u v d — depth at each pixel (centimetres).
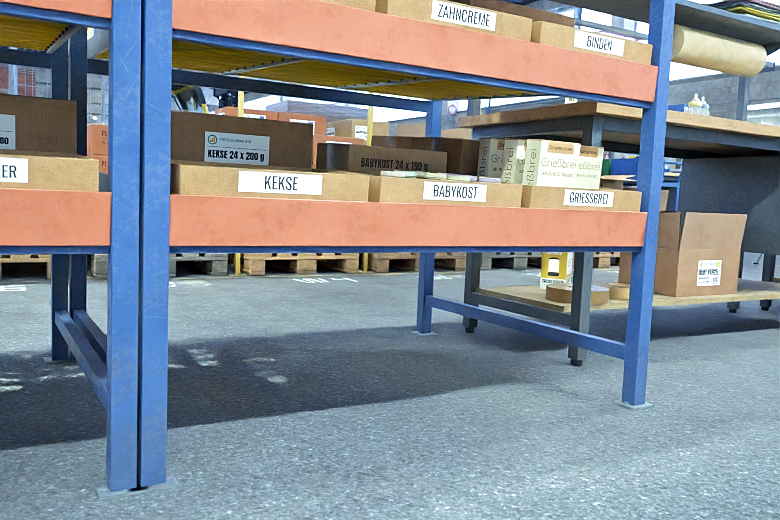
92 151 462.2
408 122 3121.7
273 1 130.7
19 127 137.4
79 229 118.2
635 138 304.0
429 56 149.2
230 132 158.3
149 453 127.1
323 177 139.8
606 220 180.2
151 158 122.2
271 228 135.2
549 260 291.5
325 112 858.6
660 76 184.4
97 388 141.4
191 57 195.5
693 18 318.8
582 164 189.7
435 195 153.8
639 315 190.1
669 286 287.0
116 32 117.4
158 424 127.4
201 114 154.6
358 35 140.3
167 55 121.9
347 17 138.5
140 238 125.0
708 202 336.2
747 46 338.5
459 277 498.3
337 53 138.8
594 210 177.7
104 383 137.0
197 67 218.9
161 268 125.0
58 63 207.8
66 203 116.5
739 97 376.0
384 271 511.6
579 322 236.9
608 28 299.8
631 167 680.0
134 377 124.5
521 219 166.0
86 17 116.4
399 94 264.0
